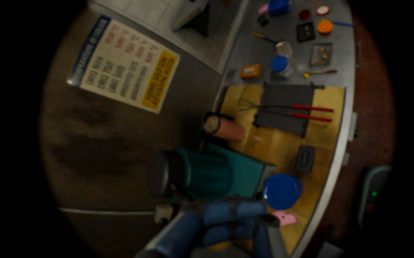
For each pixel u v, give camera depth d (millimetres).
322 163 399
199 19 570
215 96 838
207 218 92
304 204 399
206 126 580
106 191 515
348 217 802
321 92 452
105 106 479
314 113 457
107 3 380
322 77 514
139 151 600
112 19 414
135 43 500
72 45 347
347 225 783
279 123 510
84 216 446
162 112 644
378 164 754
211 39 735
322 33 537
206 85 776
